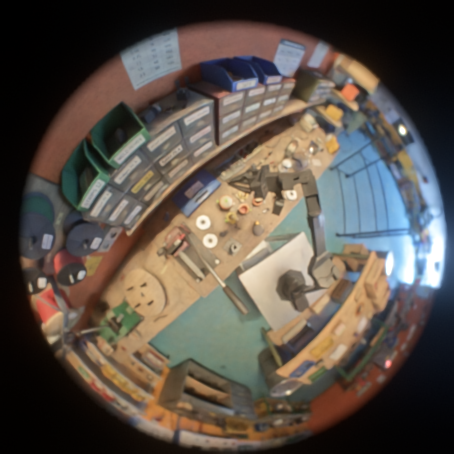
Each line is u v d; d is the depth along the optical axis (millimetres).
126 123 202
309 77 317
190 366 1381
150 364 1101
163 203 742
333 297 1464
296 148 833
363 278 873
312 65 262
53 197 118
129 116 192
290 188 286
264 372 1195
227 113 306
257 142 760
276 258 740
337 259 1545
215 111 284
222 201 687
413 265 2227
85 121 97
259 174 312
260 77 220
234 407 857
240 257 758
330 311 1501
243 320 1595
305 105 521
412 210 1768
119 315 593
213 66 160
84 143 123
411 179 1417
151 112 189
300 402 1365
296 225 1715
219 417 639
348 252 1594
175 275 802
